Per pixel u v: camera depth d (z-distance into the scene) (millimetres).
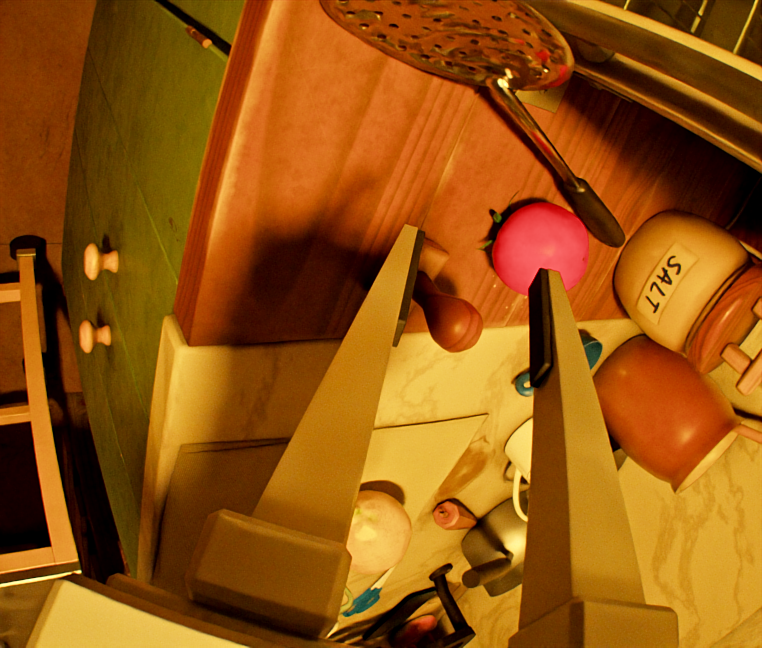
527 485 751
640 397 560
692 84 134
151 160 412
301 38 231
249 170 262
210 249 278
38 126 928
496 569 579
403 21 224
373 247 333
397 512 471
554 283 128
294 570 64
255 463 402
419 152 305
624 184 421
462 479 618
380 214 320
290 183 278
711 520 614
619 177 412
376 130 282
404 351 412
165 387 333
